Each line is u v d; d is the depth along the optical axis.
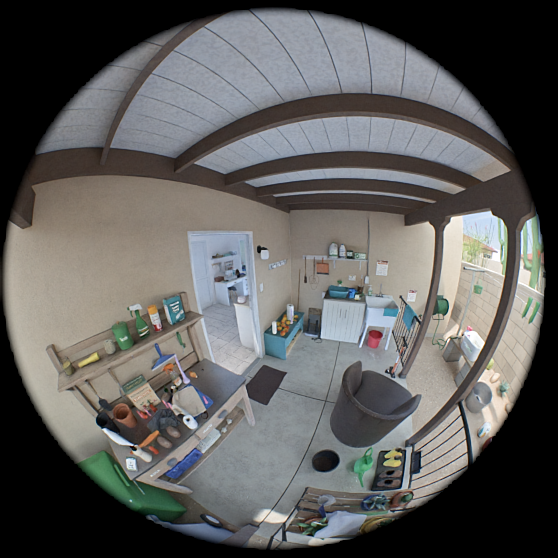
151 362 0.865
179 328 0.901
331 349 2.536
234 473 0.641
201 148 0.710
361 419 0.725
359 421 0.741
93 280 0.518
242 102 0.421
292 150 0.944
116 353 0.531
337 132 0.639
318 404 1.491
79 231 0.391
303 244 3.081
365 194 1.784
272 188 1.799
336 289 2.812
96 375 0.422
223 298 4.793
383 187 1.217
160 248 0.952
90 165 0.300
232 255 5.317
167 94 0.232
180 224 1.079
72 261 0.373
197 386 0.952
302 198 2.229
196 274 4.215
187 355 1.168
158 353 0.870
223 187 1.386
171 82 0.171
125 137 0.370
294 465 0.747
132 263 0.766
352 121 0.498
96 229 0.499
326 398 1.563
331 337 2.738
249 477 0.613
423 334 1.301
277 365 2.277
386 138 0.544
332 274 2.951
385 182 1.188
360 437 0.742
